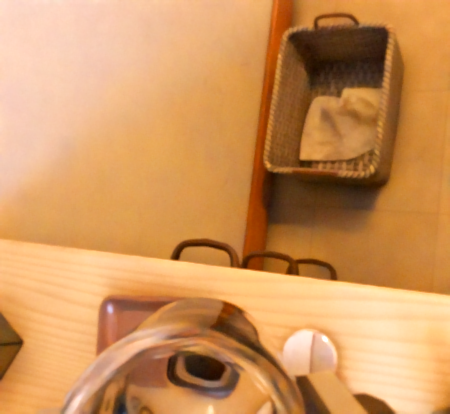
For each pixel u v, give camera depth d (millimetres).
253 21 1405
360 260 1386
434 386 433
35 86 814
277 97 1350
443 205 1313
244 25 1364
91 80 914
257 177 1442
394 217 1362
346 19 1502
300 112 1466
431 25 1391
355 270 1388
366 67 1446
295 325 494
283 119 1389
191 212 1203
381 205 1382
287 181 1512
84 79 900
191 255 1212
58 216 868
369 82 1436
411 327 448
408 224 1344
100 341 572
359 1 1492
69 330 616
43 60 824
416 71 1391
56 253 643
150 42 1044
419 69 1388
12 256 677
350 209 1418
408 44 1411
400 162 1376
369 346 461
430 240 1315
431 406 432
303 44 1416
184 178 1171
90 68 910
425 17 1401
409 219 1345
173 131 1126
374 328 461
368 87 1436
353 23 1279
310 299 491
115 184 981
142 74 1029
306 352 472
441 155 1332
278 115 1366
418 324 446
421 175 1347
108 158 961
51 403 613
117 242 994
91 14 905
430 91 1367
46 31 826
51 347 625
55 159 856
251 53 1405
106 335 577
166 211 1121
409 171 1362
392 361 451
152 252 1087
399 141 1385
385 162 1297
